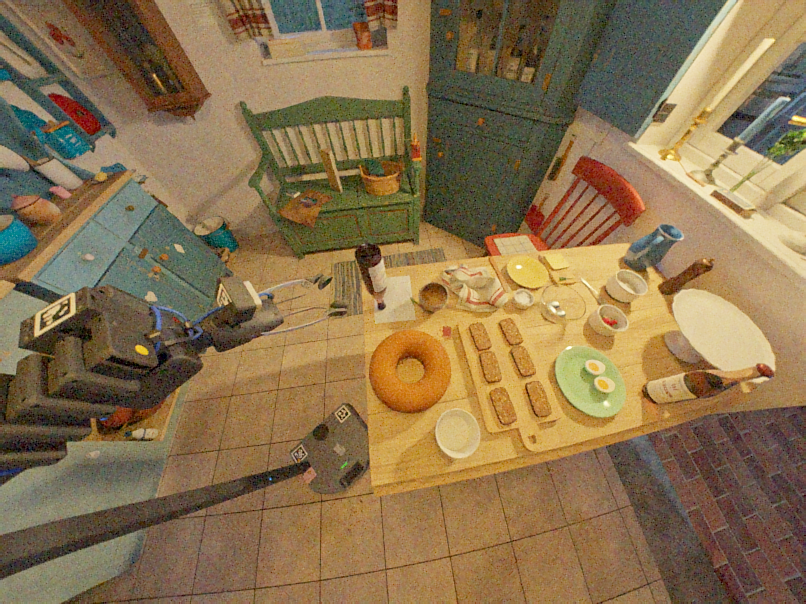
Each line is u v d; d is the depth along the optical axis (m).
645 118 0.646
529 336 0.590
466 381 0.530
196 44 0.935
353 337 1.405
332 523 0.931
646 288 0.598
